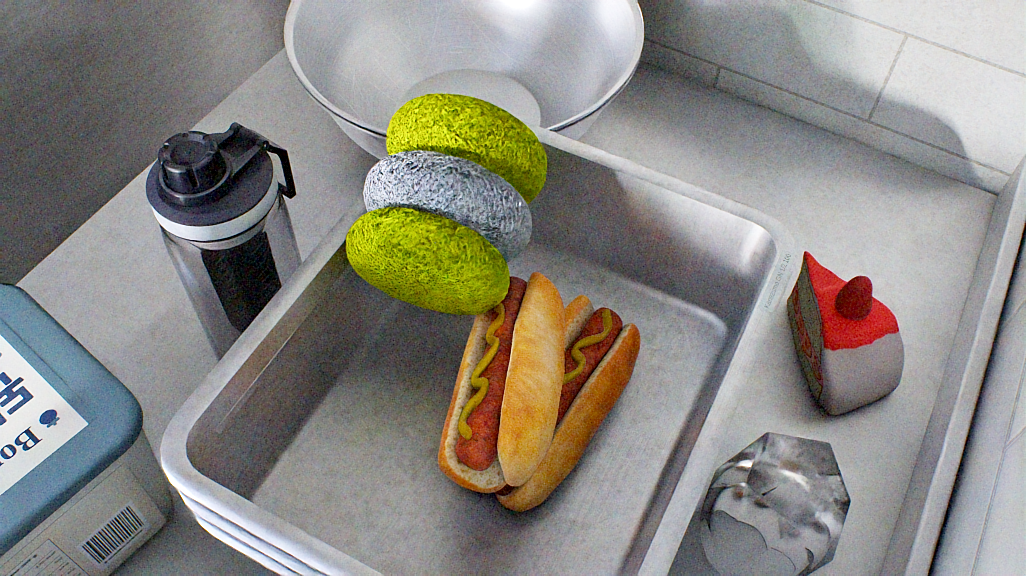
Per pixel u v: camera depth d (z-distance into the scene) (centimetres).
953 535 53.0
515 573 52.0
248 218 52.0
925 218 77.9
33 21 78.4
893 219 77.7
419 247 48.6
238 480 52.4
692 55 87.3
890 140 82.5
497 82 85.8
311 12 76.8
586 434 54.3
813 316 64.9
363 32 82.9
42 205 88.2
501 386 49.3
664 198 58.2
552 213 64.1
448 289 50.6
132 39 89.7
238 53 105.3
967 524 51.3
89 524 51.2
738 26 82.3
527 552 52.7
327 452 56.3
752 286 58.2
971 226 77.5
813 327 65.0
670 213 58.8
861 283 61.0
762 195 79.0
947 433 58.5
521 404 47.0
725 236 57.9
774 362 68.5
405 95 84.4
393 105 83.2
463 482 47.1
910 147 82.0
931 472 57.5
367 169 79.8
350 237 51.0
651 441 57.3
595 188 60.5
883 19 74.5
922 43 74.2
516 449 45.3
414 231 48.2
